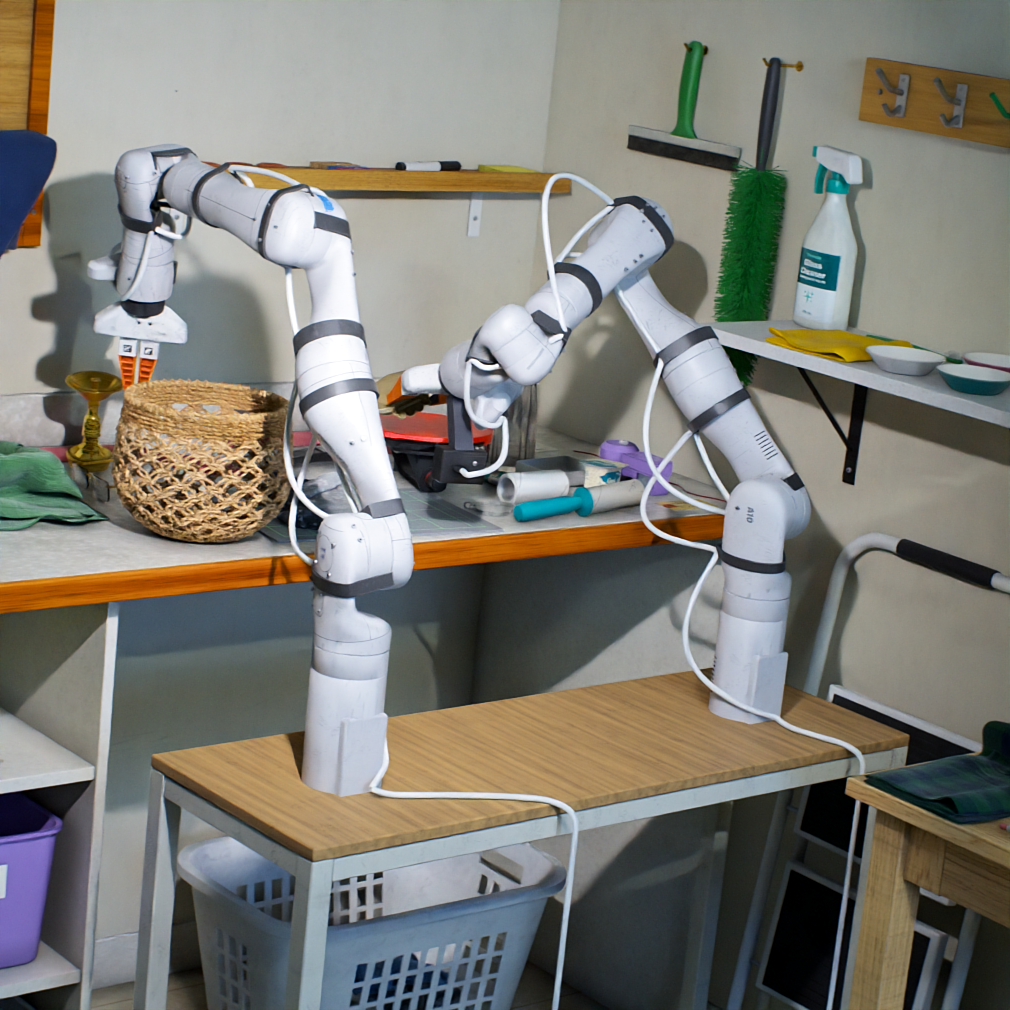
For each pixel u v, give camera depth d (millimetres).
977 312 3668
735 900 4130
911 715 3760
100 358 3920
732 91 4017
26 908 3384
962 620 3726
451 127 4235
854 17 3811
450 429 3539
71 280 3856
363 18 4074
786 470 3542
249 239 3200
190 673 4167
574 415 4357
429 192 4239
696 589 3543
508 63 4278
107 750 3354
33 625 3456
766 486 3479
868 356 3560
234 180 3271
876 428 3831
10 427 3827
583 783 3233
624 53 4203
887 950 3296
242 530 3412
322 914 2952
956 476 3717
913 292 3758
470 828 3070
